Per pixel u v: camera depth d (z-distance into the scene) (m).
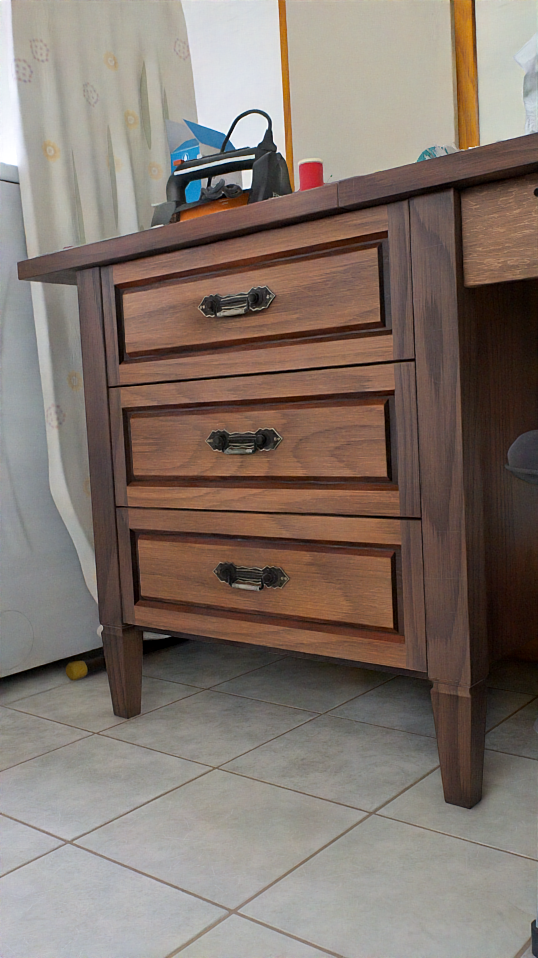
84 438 1.648
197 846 0.996
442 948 0.786
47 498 1.701
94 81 1.715
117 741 1.335
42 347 1.600
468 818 1.029
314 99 1.782
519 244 0.956
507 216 0.962
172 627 1.334
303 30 1.784
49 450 1.623
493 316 1.086
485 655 1.053
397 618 1.091
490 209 0.973
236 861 0.958
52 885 0.928
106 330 1.370
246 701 1.490
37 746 1.331
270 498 1.192
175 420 1.293
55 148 1.630
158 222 1.521
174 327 1.277
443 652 1.043
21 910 0.883
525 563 1.164
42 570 1.693
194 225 1.206
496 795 1.085
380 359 1.064
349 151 1.741
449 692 1.045
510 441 1.126
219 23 1.964
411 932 0.812
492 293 1.083
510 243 0.962
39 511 1.687
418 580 1.058
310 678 1.599
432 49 1.612
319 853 0.966
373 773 1.169
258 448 1.195
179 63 1.898
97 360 1.386
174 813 1.083
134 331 1.331
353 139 1.733
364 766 1.193
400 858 0.946
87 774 1.216
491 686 1.501
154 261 1.291
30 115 1.590
